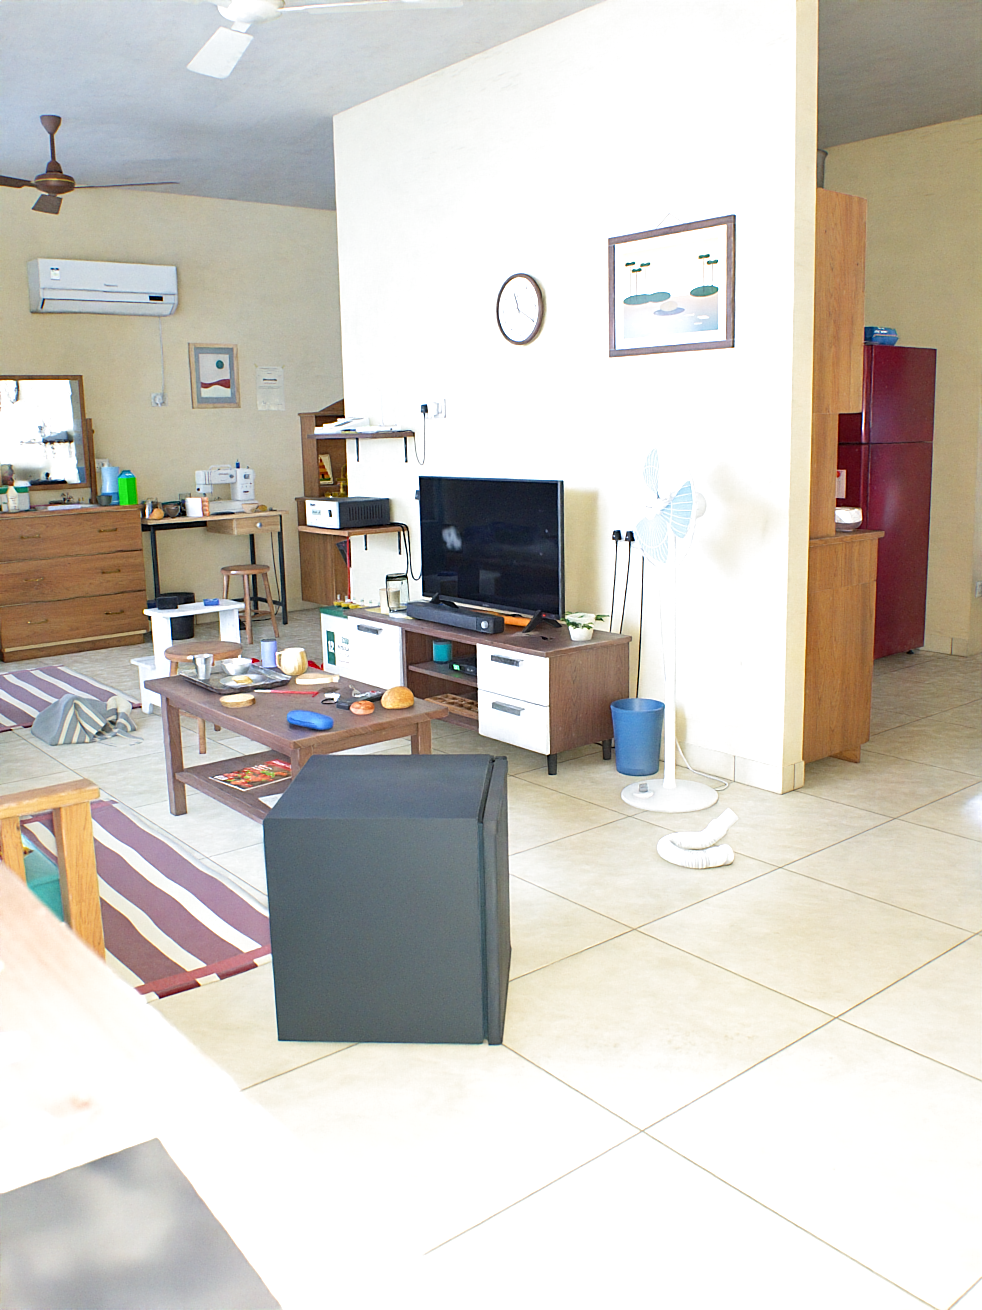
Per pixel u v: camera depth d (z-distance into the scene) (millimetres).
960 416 5842
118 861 3365
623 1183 1886
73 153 5938
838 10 4086
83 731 4699
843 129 5813
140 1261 407
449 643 4707
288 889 2276
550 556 4263
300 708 3303
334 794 2388
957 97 5217
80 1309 384
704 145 3736
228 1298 389
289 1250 424
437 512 4779
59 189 5257
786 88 3461
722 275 3746
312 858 2260
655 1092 2148
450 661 4567
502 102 4467
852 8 4065
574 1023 2409
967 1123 2014
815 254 3633
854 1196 1832
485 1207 1834
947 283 5791
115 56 4419
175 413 7276
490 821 2225
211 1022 2439
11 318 6555
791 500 3685
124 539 6702
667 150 3860
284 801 2349
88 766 4360
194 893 3120
